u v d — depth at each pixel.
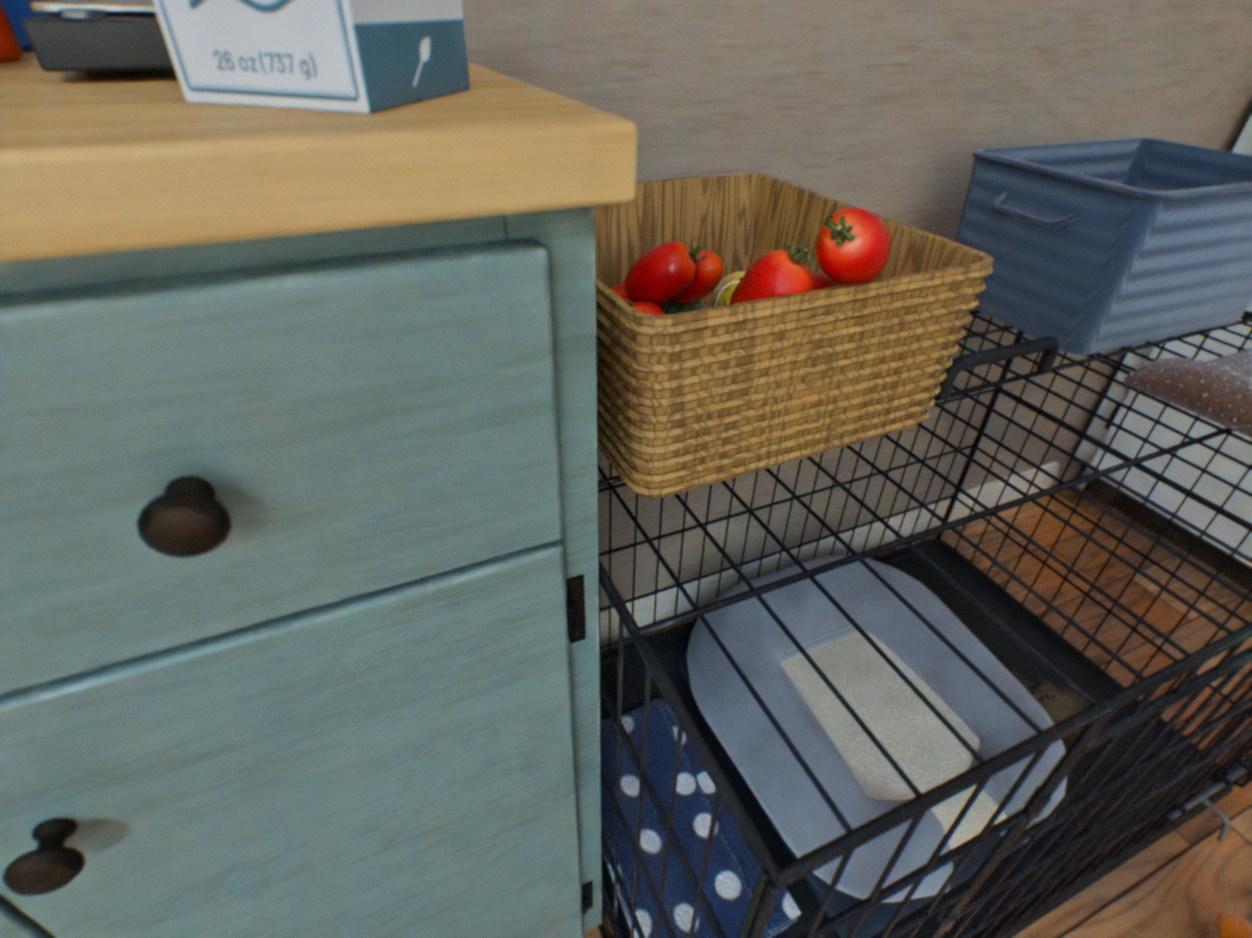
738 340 0.419
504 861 0.526
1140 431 1.326
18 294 0.213
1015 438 1.376
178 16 0.241
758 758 0.855
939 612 1.026
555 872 0.575
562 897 0.610
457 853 0.490
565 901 0.618
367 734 0.377
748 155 0.771
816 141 0.798
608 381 0.467
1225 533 1.230
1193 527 0.477
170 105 0.254
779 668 0.953
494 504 0.323
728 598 0.409
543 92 0.310
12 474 0.228
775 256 0.429
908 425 0.559
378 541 0.306
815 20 0.716
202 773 0.341
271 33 0.236
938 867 0.398
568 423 0.339
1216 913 0.834
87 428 0.230
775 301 0.414
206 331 0.228
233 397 0.244
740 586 1.072
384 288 0.245
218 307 0.226
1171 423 1.272
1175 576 0.962
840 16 0.725
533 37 0.615
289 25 0.232
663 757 0.951
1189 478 1.265
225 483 0.261
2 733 0.281
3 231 0.187
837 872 0.318
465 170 0.229
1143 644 1.187
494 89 0.316
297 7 0.228
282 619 0.315
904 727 0.924
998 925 0.806
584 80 0.654
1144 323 0.702
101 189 0.191
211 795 0.352
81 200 0.191
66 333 0.212
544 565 0.360
